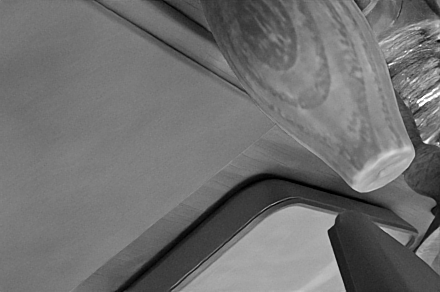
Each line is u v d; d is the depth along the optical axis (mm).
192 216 571
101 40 399
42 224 477
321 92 209
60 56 394
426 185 350
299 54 210
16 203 455
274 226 620
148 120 454
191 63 440
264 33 213
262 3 215
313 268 697
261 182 567
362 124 207
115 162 467
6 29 369
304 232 647
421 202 712
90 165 460
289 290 707
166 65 430
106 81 419
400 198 689
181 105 458
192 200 558
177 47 434
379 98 210
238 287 662
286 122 215
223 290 655
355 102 208
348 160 208
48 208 470
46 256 501
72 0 374
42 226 479
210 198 566
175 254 578
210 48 446
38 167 442
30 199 457
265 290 687
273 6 214
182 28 426
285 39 211
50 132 427
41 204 465
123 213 504
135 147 466
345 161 209
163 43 422
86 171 462
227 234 561
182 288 571
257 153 553
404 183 674
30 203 460
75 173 459
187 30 429
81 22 385
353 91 208
